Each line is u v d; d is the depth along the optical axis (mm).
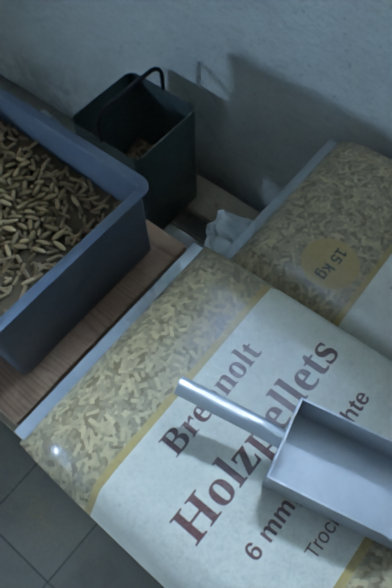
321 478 586
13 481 1233
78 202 855
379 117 964
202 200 1418
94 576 1139
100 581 1134
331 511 531
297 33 945
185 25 1111
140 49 1266
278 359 653
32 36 1540
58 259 823
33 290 704
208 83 1200
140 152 1376
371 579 540
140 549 586
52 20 1413
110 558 1156
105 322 870
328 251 847
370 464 592
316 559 550
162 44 1203
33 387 820
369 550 553
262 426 558
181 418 621
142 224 849
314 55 957
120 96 1082
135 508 579
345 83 958
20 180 863
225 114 1242
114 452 604
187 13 1082
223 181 1453
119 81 1211
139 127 1367
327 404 626
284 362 651
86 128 1214
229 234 1302
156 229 952
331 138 1080
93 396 641
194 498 580
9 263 799
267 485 570
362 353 661
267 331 670
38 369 834
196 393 566
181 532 565
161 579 584
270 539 560
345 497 576
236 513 572
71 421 626
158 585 1130
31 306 726
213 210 1403
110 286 882
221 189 1435
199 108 1288
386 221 872
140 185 782
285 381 640
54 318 794
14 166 886
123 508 580
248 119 1203
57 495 1218
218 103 1229
